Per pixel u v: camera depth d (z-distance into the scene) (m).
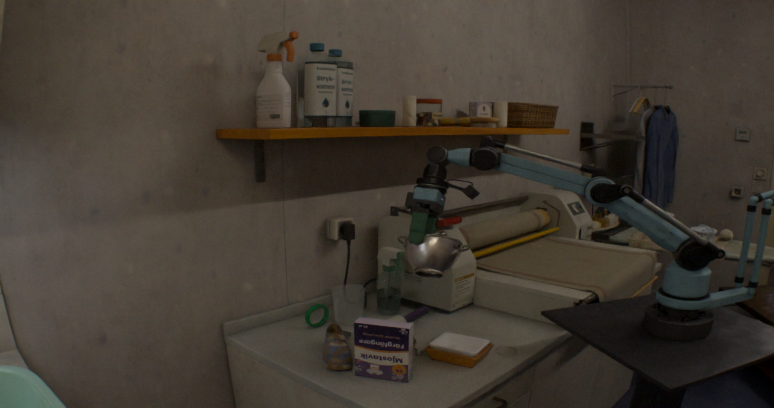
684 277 1.008
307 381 1.074
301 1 1.307
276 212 1.366
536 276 1.531
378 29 1.524
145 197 1.096
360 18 1.466
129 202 1.069
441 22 1.728
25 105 0.866
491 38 1.955
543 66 2.279
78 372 1.007
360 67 1.498
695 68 2.811
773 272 4.101
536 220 1.998
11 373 0.621
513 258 1.737
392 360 1.061
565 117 2.501
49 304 0.953
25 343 0.913
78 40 0.919
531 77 2.212
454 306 1.476
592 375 1.663
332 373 1.102
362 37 1.484
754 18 2.499
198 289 1.225
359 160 1.554
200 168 1.187
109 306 1.058
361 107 1.527
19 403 0.615
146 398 1.139
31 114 0.879
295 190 1.401
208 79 1.161
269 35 1.119
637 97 3.091
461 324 1.399
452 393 1.017
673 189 2.984
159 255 1.139
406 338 1.042
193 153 1.167
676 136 2.888
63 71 0.910
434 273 1.117
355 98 1.504
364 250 1.626
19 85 0.848
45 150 0.914
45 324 0.947
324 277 1.522
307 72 1.192
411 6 1.610
